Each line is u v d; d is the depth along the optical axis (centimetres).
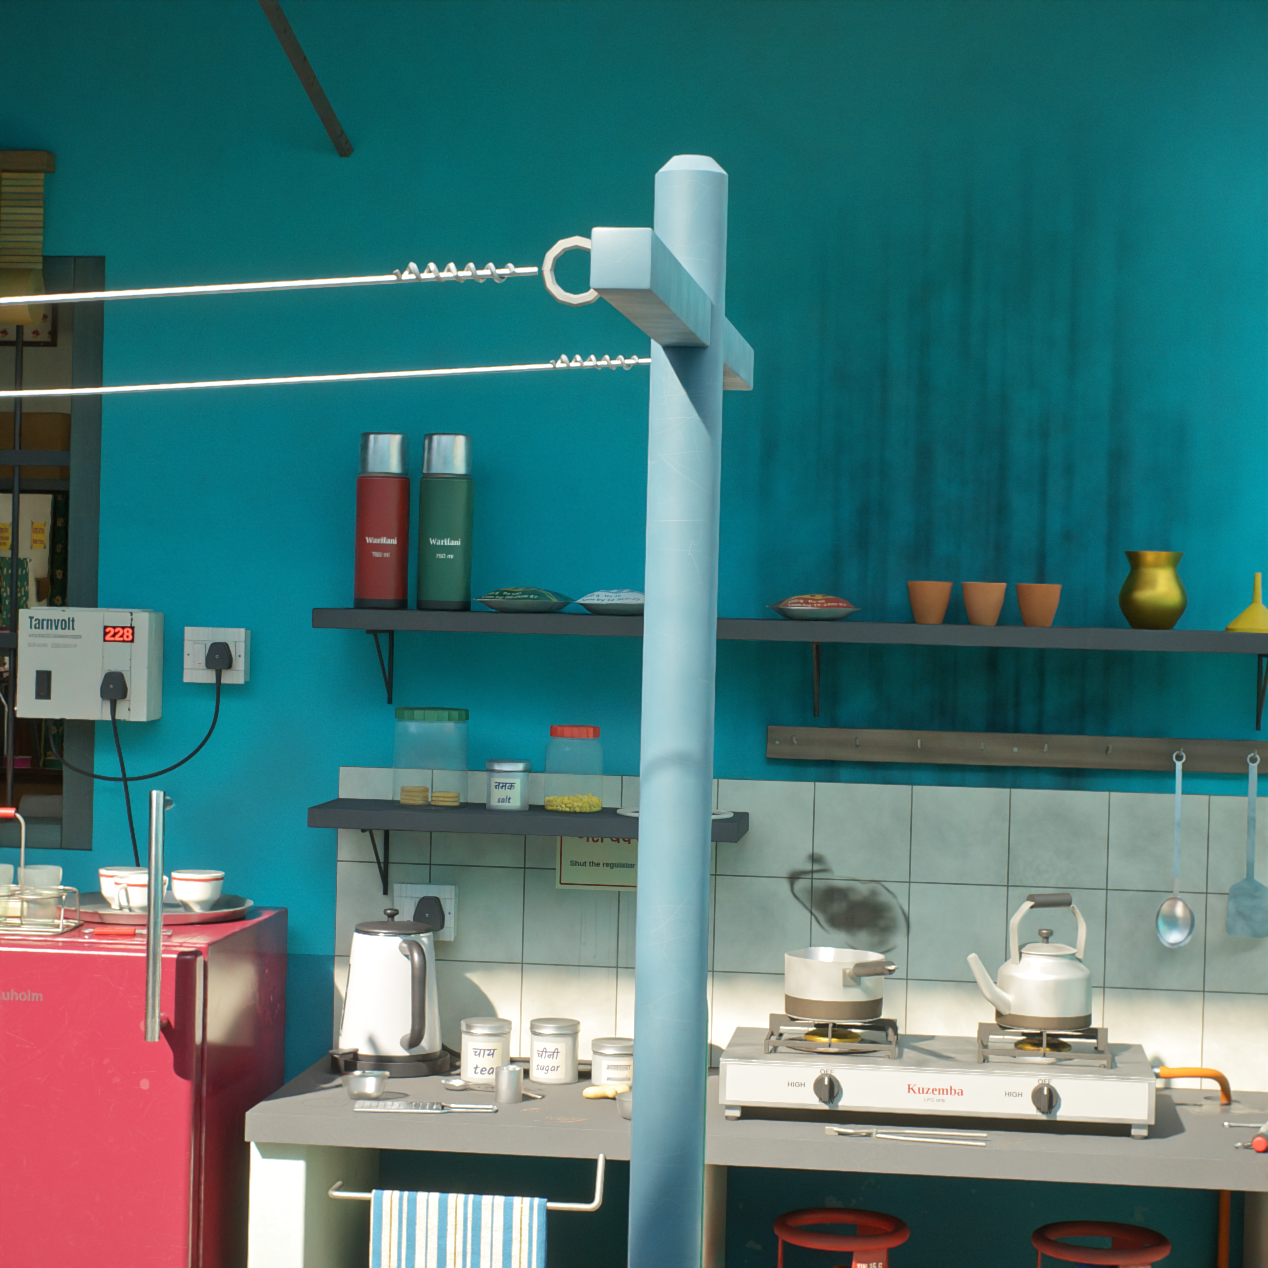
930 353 433.7
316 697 445.8
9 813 405.7
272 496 446.1
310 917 446.4
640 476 439.2
